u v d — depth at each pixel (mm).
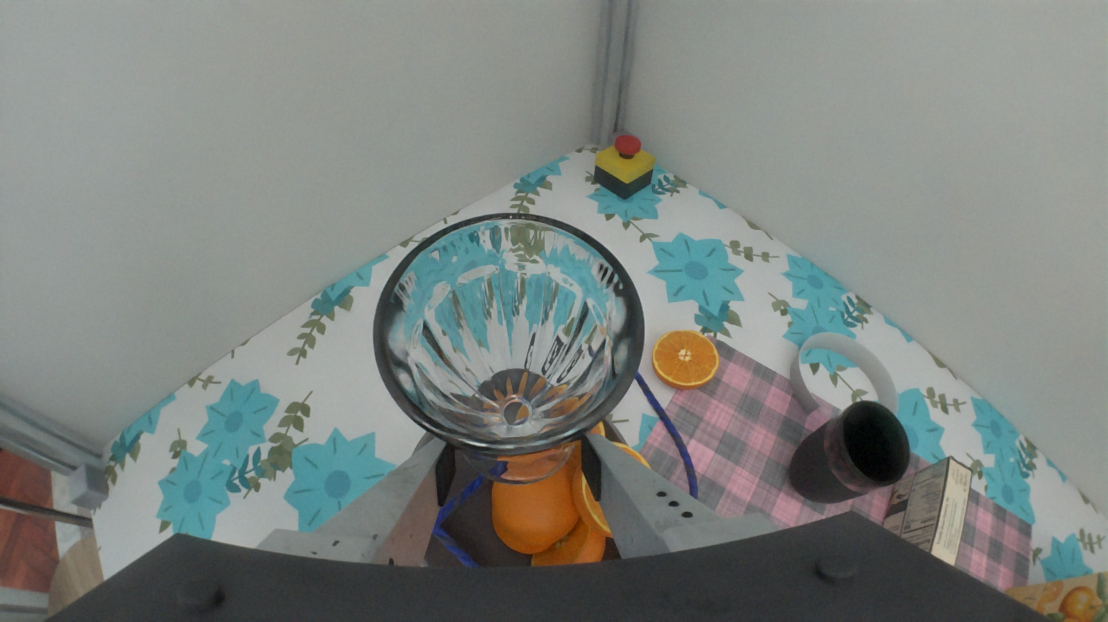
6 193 166
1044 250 272
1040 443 336
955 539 227
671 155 645
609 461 129
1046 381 311
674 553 55
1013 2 193
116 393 330
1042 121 224
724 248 558
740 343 461
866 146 397
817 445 302
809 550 50
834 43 358
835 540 51
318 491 345
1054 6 165
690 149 609
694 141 594
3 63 124
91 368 293
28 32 129
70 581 429
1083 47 161
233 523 314
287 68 310
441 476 130
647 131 654
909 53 301
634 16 527
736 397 416
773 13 390
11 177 165
